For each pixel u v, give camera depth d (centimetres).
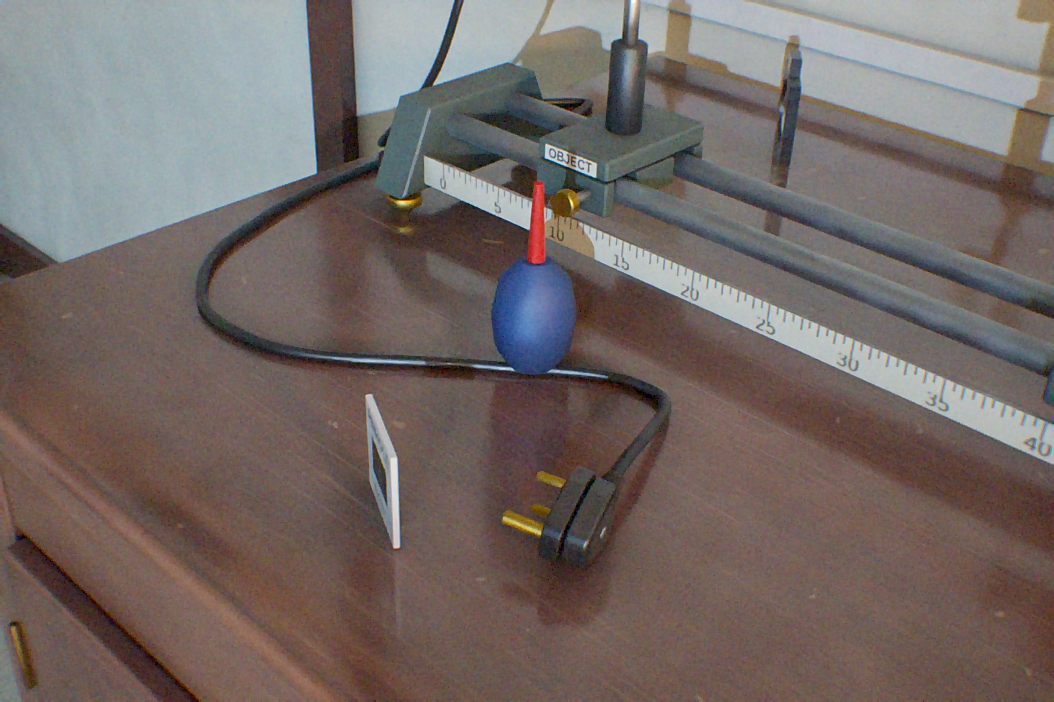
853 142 96.3
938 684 49.0
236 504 57.5
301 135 164.3
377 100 150.3
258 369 67.2
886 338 71.4
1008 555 55.6
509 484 59.2
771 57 109.0
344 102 151.7
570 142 73.8
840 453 61.9
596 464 60.7
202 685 61.6
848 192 88.4
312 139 162.9
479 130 80.0
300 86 160.4
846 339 63.0
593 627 51.2
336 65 149.3
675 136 75.4
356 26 147.9
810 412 64.9
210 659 59.5
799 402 65.6
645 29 117.7
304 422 63.1
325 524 56.4
